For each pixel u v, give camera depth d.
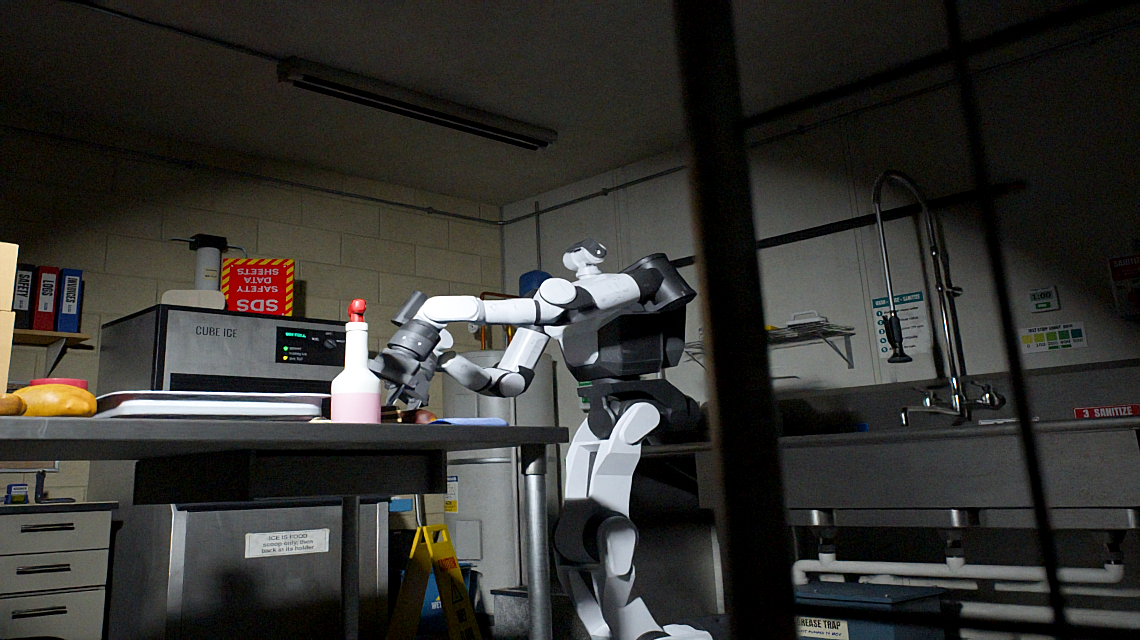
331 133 4.142
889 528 3.443
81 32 3.170
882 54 3.533
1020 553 3.117
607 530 2.152
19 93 3.631
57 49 3.285
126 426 1.345
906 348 3.503
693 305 4.246
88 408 1.436
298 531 3.256
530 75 3.617
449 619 3.114
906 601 2.940
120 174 3.946
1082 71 3.223
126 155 3.981
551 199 5.037
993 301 3.310
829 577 3.578
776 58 3.538
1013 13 3.247
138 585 3.091
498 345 5.079
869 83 0.308
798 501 2.973
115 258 3.852
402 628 3.228
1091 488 2.397
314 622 3.219
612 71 3.605
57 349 3.510
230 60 3.411
